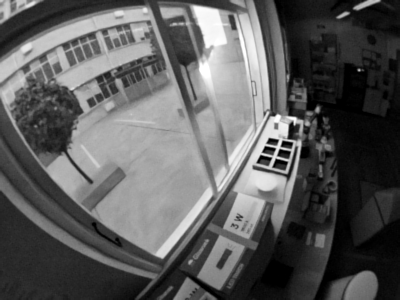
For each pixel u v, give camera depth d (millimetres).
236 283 258
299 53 3019
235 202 450
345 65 2157
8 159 137
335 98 3033
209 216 523
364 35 1214
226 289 252
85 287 230
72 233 269
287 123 671
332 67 2342
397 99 1270
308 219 703
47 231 177
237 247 335
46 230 176
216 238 374
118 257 392
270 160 662
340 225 1076
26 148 191
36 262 135
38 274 128
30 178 197
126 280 351
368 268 457
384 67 1208
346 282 362
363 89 1930
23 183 169
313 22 2112
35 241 147
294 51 3078
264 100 1299
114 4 247
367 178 1242
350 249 793
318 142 1250
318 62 2698
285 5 2246
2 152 123
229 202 457
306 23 2269
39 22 117
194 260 337
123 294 340
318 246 592
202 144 663
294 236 721
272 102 1392
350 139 1922
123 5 268
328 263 844
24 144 185
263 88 1226
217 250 345
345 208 1183
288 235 733
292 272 515
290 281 514
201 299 255
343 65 2286
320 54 2605
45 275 143
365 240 627
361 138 1797
